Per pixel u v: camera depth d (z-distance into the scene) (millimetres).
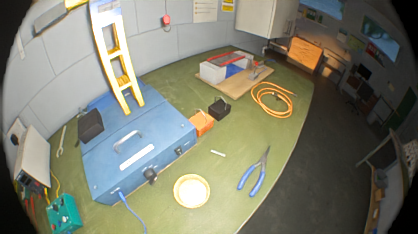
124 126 285
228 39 964
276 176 294
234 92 510
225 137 380
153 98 364
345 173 999
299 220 754
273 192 1004
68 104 344
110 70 217
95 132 246
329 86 2672
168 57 686
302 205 861
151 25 493
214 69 495
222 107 417
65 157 248
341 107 2030
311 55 2691
